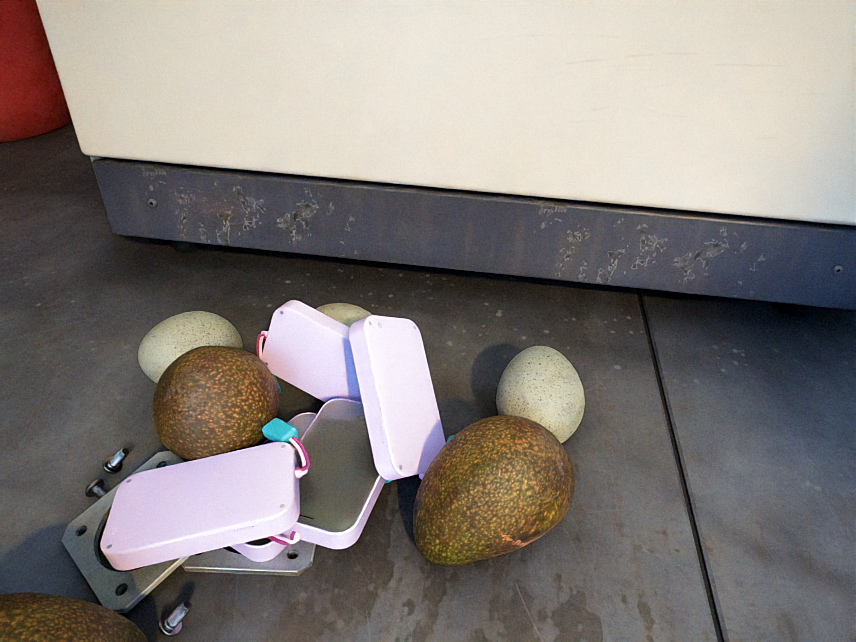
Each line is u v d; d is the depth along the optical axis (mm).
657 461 423
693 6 404
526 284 600
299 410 450
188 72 474
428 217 526
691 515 392
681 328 550
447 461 338
